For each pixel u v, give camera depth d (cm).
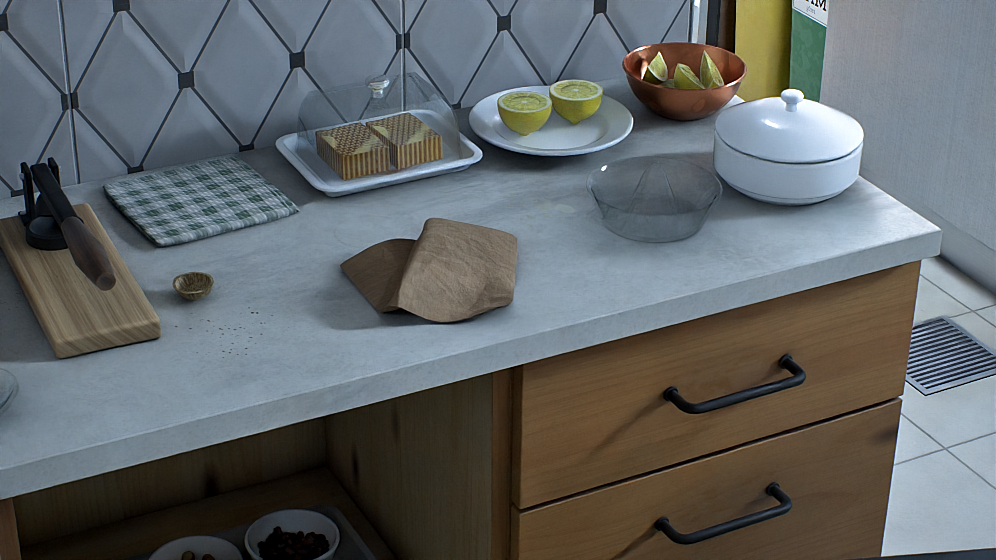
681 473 179.9
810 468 188.2
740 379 178.1
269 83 190.2
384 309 161.6
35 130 180.7
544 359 165.6
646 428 175.1
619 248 174.6
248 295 166.1
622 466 175.8
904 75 348.3
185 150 189.1
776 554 191.6
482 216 179.9
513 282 168.2
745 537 188.2
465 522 179.6
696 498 182.4
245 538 194.0
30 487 144.5
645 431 175.2
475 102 202.8
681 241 176.0
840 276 175.4
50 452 144.4
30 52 177.0
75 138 183.0
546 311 164.3
